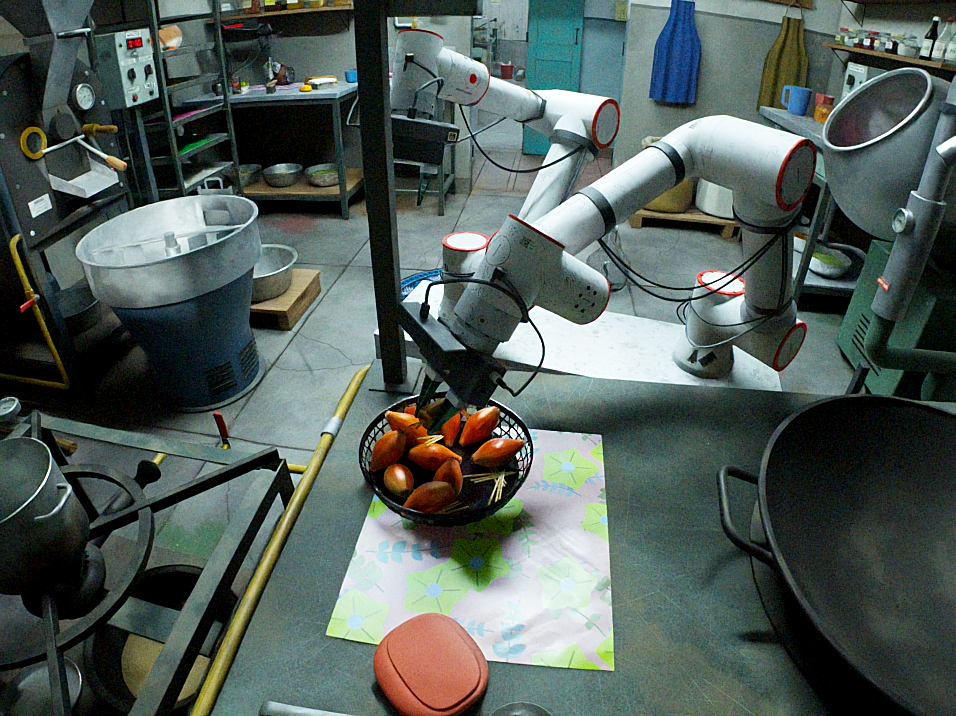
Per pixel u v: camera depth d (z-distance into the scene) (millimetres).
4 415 911
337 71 3436
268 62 3214
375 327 2296
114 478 821
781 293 900
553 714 497
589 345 1303
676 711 492
